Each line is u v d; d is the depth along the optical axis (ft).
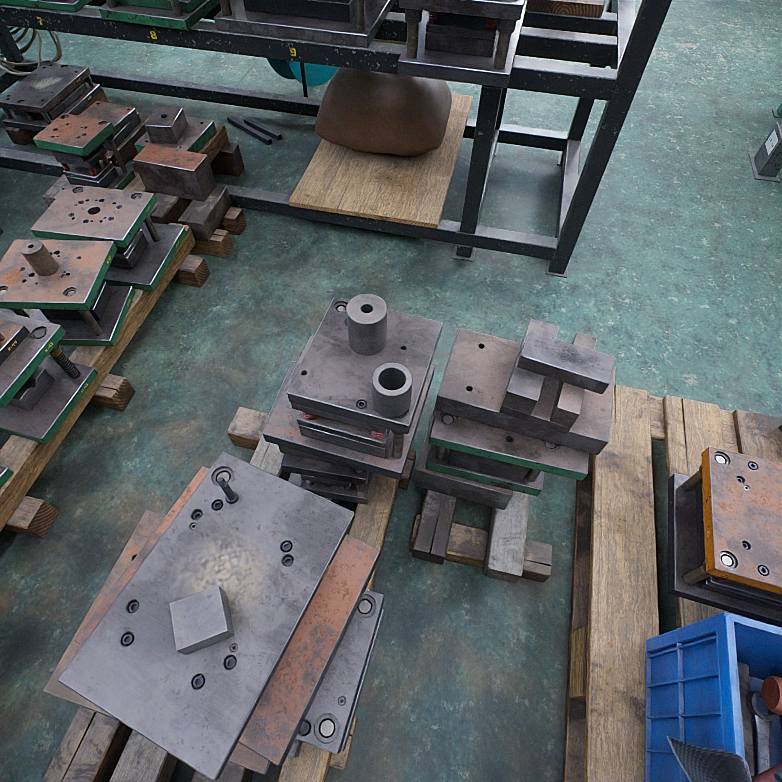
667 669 2.769
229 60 8.087
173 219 5.406
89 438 4.317
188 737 1.748
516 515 3.546
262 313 5.109
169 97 7.447
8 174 6.392
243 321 5.049
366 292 5.274
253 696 1.815
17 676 3.338
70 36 8.545
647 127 7.032
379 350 2.513
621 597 3.199
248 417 4.170
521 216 5.961
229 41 4.309
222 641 1.913
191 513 2.190
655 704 2.805
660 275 5.423
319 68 7.271
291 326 5.015
